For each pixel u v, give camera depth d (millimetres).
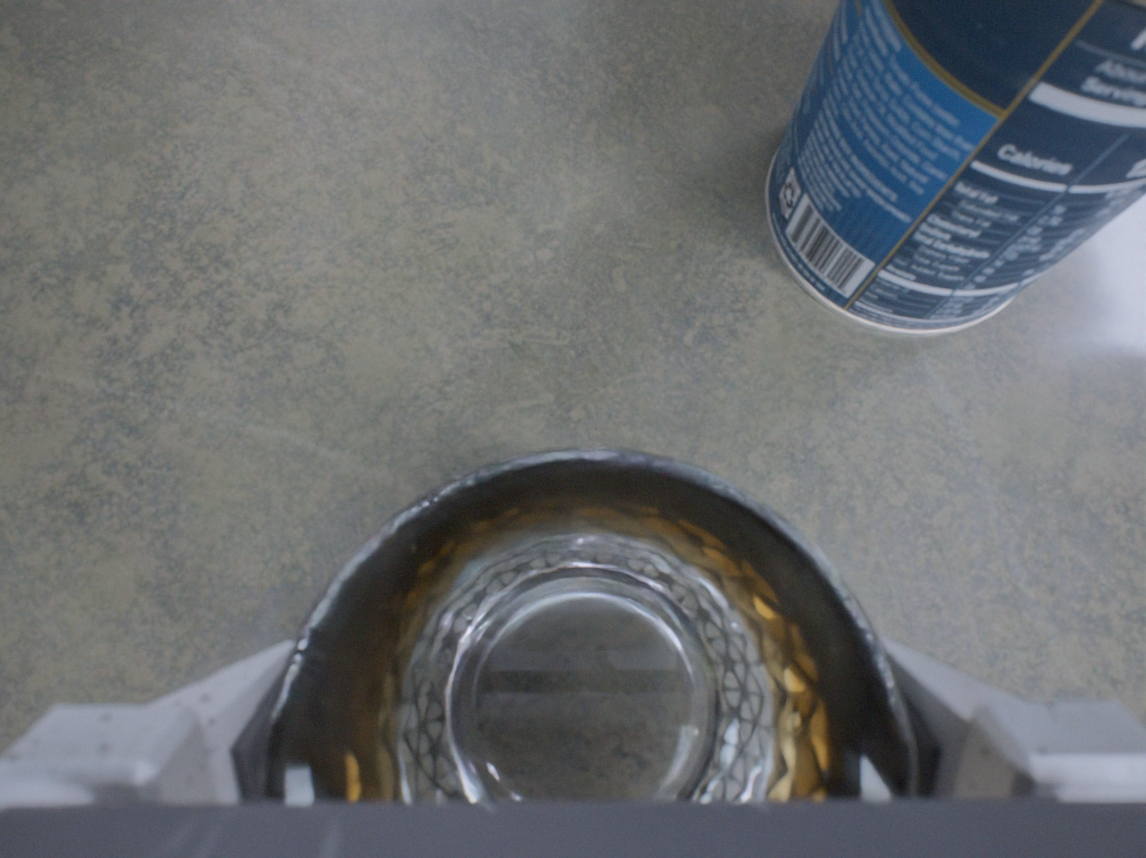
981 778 81
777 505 197
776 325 210
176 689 184
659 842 62
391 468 199
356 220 219
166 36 236
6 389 204
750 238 218
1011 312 212
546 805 66
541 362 207
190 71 232
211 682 99
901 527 195
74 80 231
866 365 207
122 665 185
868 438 202
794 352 208
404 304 211
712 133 227
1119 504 197
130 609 189
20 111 228
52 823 64
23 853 61
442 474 198
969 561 193
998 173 141
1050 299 213
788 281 214
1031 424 203
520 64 233
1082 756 75
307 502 196
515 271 214
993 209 150
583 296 212
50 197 220
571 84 232
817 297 211
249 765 94
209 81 231
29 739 78
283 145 225
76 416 202
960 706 90
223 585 190
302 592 190
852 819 64
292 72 232
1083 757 75
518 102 230
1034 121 127
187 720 82
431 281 213
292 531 194
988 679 185
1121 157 131
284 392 204
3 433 201
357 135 226
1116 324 211
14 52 234
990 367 207
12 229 217
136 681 184
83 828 64
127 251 216
